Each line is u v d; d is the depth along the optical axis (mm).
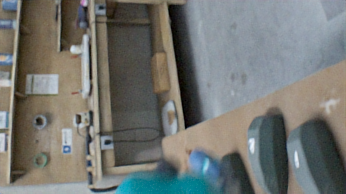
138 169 2165
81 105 2767
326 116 418
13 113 2468
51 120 2635
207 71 2548
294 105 481
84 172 2511
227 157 613
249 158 501
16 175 2357
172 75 2649
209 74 2512
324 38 1422
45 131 2579
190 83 2859
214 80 2429
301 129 415
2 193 2282
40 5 3108
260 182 483
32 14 3040
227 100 2230
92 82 2399
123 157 2671
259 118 512
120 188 168
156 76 2761
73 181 2455
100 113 2282
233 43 2189
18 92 2666
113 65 3049
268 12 1832
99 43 2540
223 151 680
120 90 2951
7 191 2299
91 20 2613
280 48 1717
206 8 2609
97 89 2327
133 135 2785
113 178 2567
